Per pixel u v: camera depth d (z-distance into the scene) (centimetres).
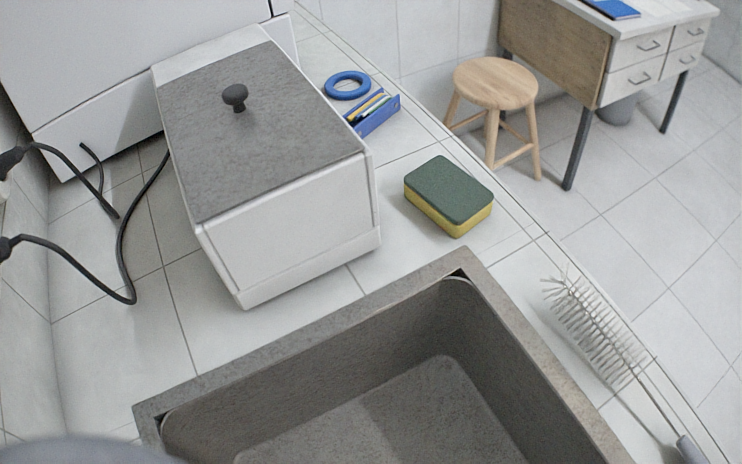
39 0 42.3
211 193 38.7
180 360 45.7
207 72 51.9
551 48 139.0
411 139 63.7
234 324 48.1
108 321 49.1
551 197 169.3
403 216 55.4
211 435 50.4
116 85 58.8
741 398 108.6
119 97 60.0
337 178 40.9
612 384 40.0
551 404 42.2
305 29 87.8
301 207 41.2
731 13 197.9
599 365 41.5
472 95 138.9
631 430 36.6
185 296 50.7
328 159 40.0
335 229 45.7
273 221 40.6
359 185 42.9
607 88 128.3
